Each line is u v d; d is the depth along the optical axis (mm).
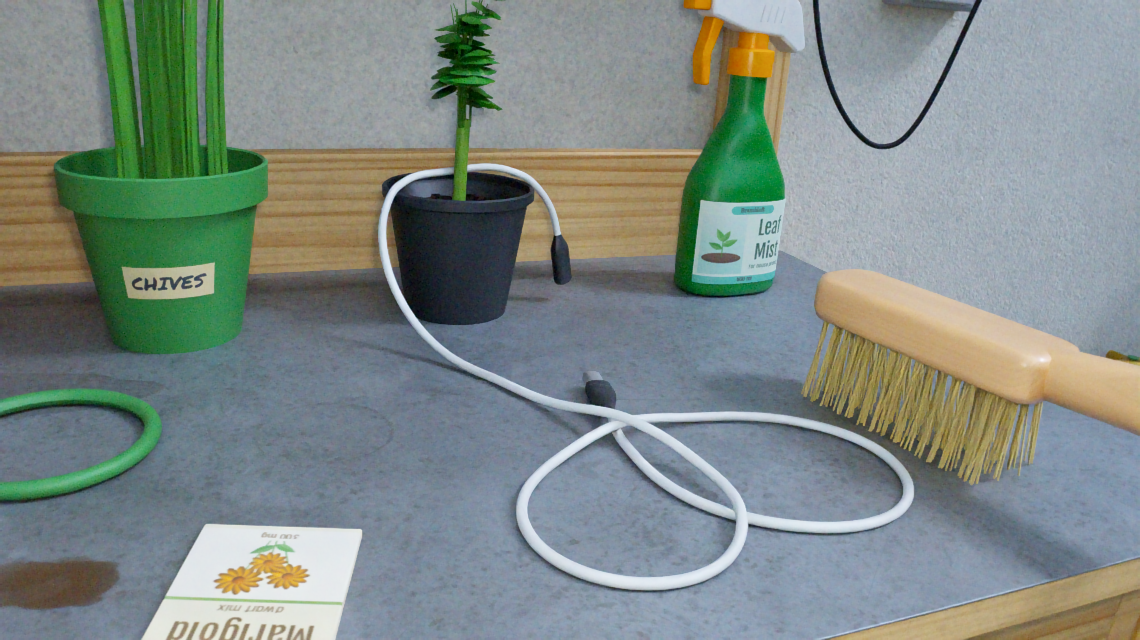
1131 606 441
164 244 484
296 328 567
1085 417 511
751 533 376
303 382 491
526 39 737
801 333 618
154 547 339
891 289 480
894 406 467
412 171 685
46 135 634
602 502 393
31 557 327
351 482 395
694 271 675
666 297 675
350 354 533
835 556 364
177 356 513
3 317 553
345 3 678
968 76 912
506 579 336
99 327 548
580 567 338
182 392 469
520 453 431
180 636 288
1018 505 410
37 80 620
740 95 648
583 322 611
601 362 546
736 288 683
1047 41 934
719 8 612
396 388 492
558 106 766
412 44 706
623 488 406
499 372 522
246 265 536
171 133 530
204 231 492
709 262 670
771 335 610
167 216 472
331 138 708
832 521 389
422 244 568
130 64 488
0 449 400
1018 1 903
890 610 331
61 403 442
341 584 320
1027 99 951
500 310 608
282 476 396
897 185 926
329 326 574
